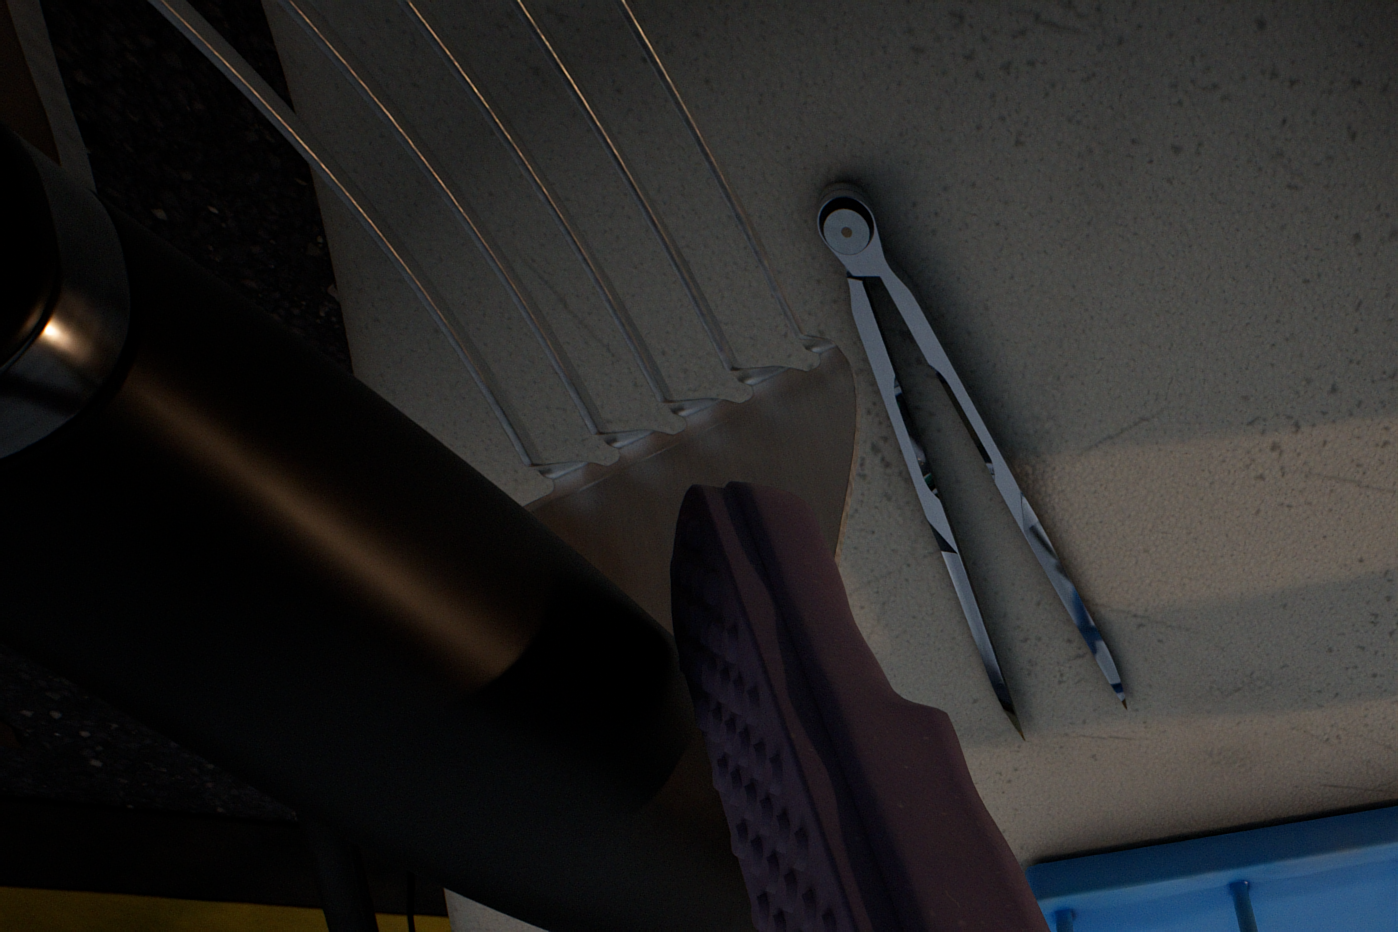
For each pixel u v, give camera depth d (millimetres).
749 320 277
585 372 281
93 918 1350
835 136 253
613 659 115
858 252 260
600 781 114
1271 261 284
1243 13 247
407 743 100
